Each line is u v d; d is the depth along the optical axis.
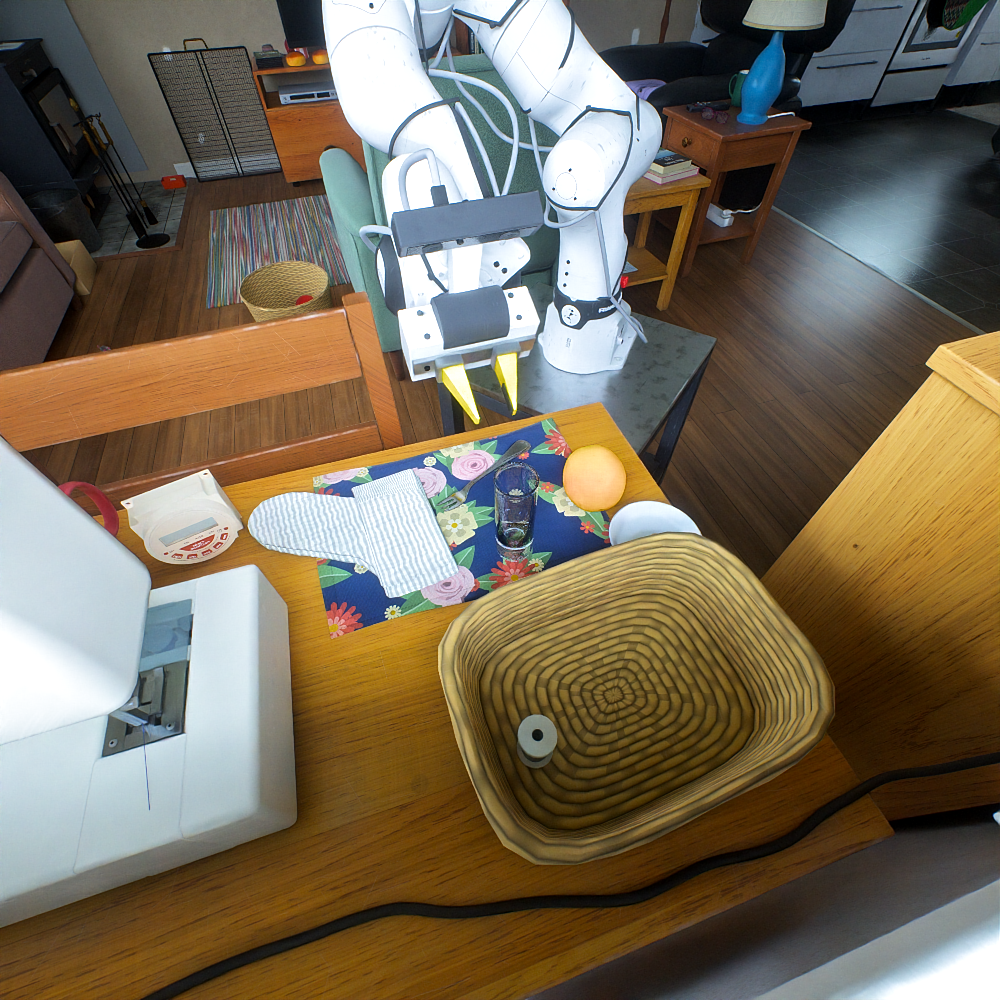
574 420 0.609
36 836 0.277
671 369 0.937
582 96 0.682
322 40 2.702
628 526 0.495
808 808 0.350
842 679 0.538
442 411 1.040
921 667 0.444
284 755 0.346
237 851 0.341
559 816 0.345
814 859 0.332
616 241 0.757
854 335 1.977
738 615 0.394
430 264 0.487
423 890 0.326
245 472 0.602
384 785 0.364
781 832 0.342
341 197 1.467
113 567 0.245
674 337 1.002
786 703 0.354
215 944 0.311
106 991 0.298
